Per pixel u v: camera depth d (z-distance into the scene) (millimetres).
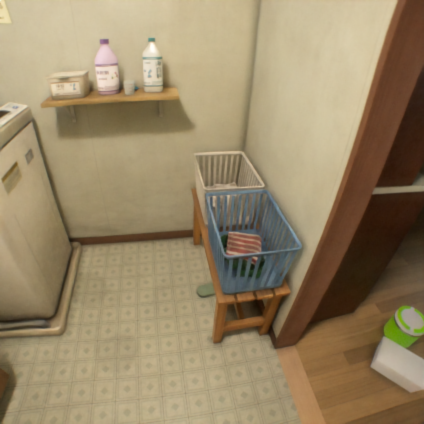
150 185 1582
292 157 981
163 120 1365
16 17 961
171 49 1163
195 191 1595
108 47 1024
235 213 1305
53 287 1278
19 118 1020
